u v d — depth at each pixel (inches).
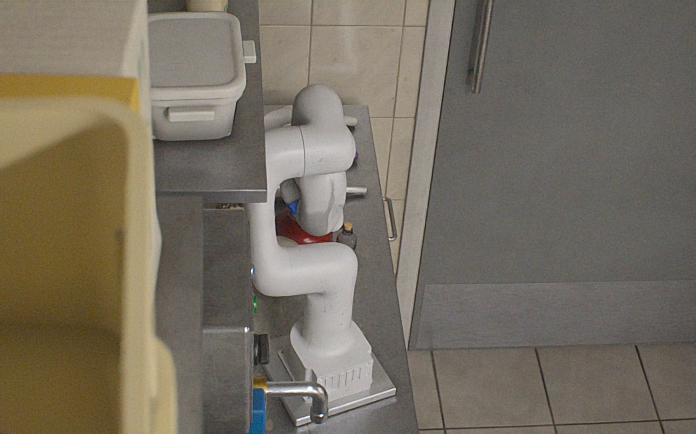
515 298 132.88
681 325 138.12
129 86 25.66
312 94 78.48
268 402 84.97
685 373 137.30
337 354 83.67
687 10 110.14
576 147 119.79
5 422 18.28
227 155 69.63
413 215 123.06
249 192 67.64
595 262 130.37
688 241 129.49
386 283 94.44
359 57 110.84
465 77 113.29
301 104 78.50
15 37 27.12
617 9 109.56
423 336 135.62
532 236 127.12
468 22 109.35
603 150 120.30
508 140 118.56
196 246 34.55
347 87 112.90
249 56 70.01
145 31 29.44
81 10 28.08
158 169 68.36
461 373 135.51
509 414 131.50
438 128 117.24
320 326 82.04
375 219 99.84
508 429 129.95
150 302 15.38
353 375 83.68
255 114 72.63
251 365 59.87
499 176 121.44
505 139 118.45
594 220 126.36
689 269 132.31
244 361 59.07
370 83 112.81
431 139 117.07
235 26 72.10
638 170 122.37
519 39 110.96
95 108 17.46
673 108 117.51
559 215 125.50
